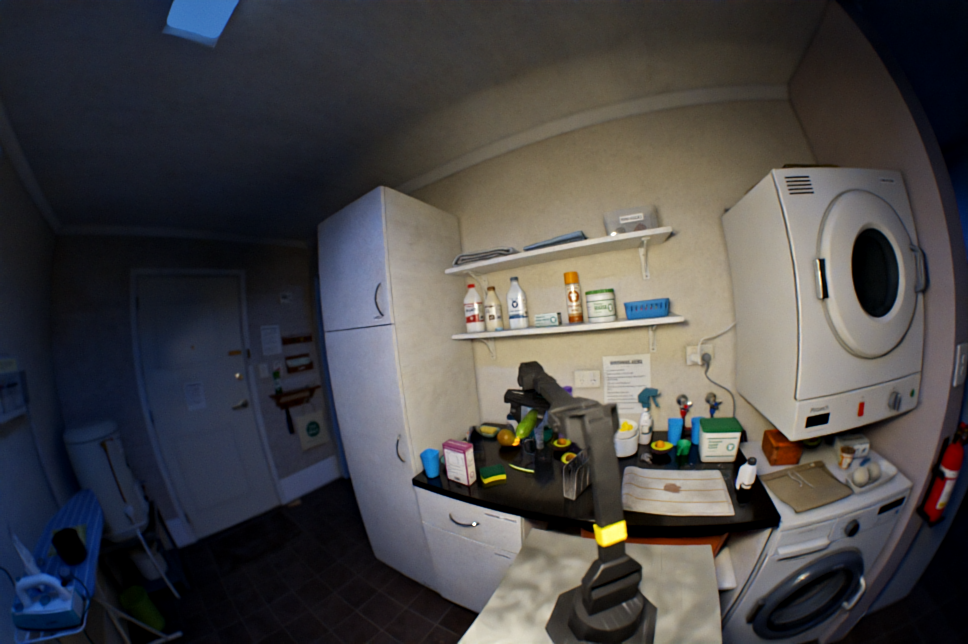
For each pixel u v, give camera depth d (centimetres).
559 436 110.2
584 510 63.7
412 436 100.0
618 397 107.8
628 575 28.9
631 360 104.5
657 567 36.9
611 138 100.3
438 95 88.7
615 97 88.5
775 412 47.9
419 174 151.4
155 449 105.5
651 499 59.1
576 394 118.2
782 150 57.6
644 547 43.9
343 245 111.7
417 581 106.7
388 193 100.7
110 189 61.6
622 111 93.5
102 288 85.2
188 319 143.3
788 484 40.2
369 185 154.7
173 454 117.2
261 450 178.5
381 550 119.6
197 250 149.5
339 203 170.9
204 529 118.0
